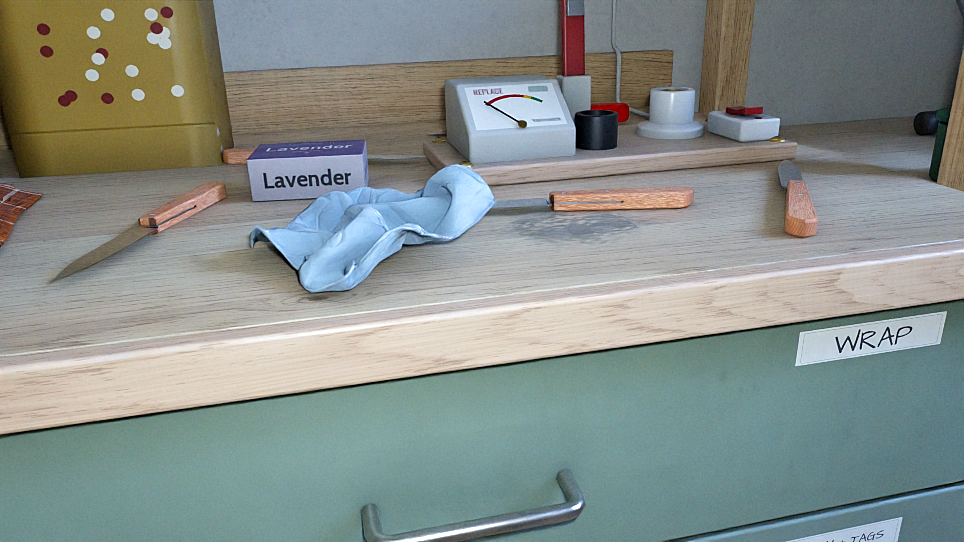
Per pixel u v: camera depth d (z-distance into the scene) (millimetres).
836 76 1065
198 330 371
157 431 388
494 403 432
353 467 424
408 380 413
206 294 414
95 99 681
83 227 541
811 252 451
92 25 660
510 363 425
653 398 458
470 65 917
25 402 345
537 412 441
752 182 608
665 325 415
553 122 638
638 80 975
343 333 371
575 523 478
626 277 421
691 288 411
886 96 1097
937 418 524
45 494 386
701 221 515
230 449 402
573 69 710
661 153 646
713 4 945
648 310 409
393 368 384
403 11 896
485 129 624
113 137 695
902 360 497
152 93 687
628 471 473
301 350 368
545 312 394
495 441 441
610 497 477
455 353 390
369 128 889
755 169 649
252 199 591
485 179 614
